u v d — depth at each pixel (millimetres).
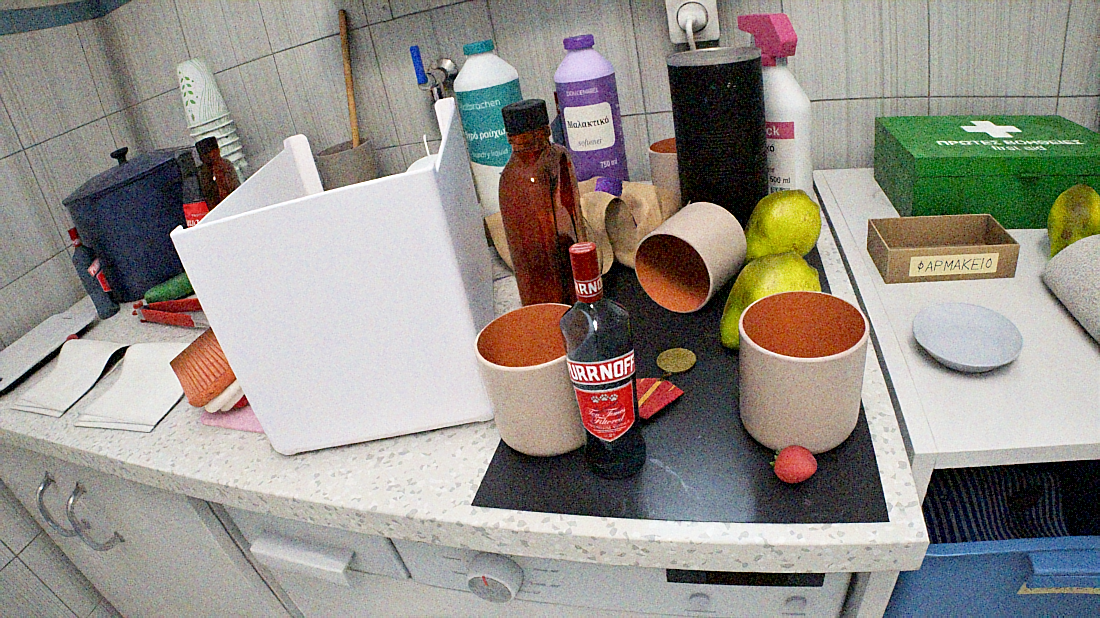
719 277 497
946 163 538
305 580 600
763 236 546
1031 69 631
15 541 773
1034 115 622
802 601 397
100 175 818
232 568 582
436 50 845
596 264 313
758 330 387
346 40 852
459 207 458
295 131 977
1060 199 455
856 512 307
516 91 740
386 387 420
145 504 572
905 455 334
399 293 386
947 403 362
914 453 335
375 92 904
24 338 780
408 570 513
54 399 600
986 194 539
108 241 799
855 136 755
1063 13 585
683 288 561
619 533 334
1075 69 611
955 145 561
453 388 426
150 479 475
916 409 366
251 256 363
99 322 811
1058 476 634
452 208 413
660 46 766
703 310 527
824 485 330
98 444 506
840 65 713
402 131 928
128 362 619
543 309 425
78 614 859
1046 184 511
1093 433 300
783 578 391
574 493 367
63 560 850
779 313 386
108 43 971
